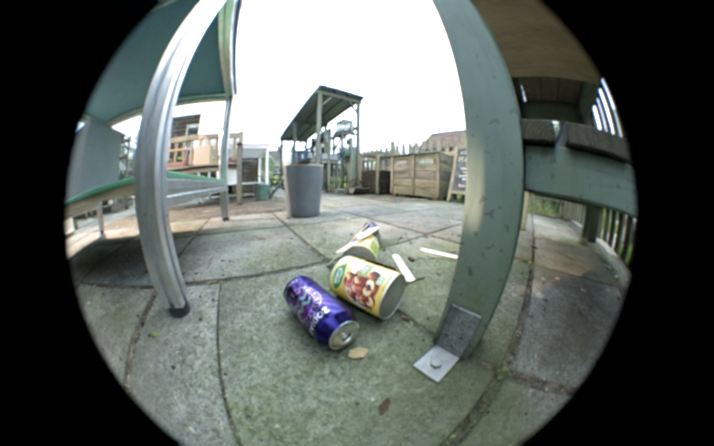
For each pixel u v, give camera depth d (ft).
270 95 6.845
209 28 0.704
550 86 0.936
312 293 0.720
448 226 2.756
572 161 0.197
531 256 1.266
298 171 3.120
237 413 0.218
